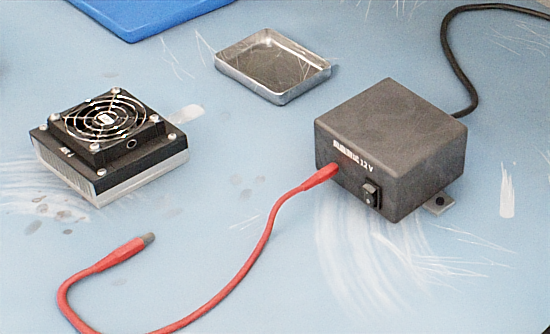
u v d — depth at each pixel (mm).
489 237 772
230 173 793
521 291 732
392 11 1011
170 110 844
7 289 683
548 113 908
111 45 905
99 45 903
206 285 702
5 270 695
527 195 816
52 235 723
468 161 840
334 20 984
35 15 925
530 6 1054
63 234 725
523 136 877
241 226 749
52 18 925
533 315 716
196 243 731
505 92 926
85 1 927
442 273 736
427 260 745
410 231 766
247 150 817
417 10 1018
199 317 680
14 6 932
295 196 781
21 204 743
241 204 767
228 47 900
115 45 906
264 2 992
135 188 766
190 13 946
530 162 850
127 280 698
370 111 786
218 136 826
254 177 793
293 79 896
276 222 757
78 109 764
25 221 730
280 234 748
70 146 749
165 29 932
